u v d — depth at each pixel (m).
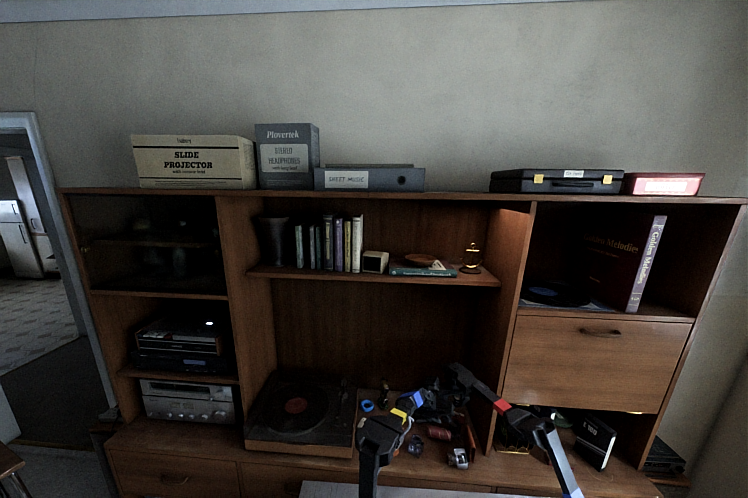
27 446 1.990
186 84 1.194
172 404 1.269
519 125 1.128
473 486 1.074
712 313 1.273
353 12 1.070
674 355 0.958
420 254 1.229
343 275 1.104
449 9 1.041
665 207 1.029
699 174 0.868
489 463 1.125
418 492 0.990
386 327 1.413
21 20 1.176
